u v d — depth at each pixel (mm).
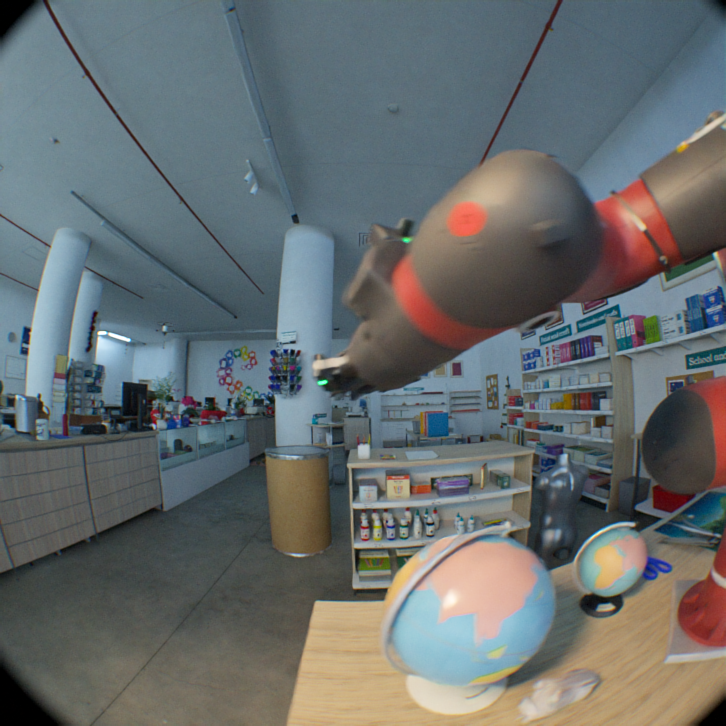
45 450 1124
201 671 661
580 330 3414
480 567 224
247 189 3589
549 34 1238
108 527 1603
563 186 107
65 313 3297
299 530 2140
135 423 2574
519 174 114
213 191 3490
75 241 3324
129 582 1141
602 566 295
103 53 849
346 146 2988
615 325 2496
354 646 320
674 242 140
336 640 333
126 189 2899
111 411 2035
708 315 1316
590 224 113
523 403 4367
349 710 182
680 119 1134
